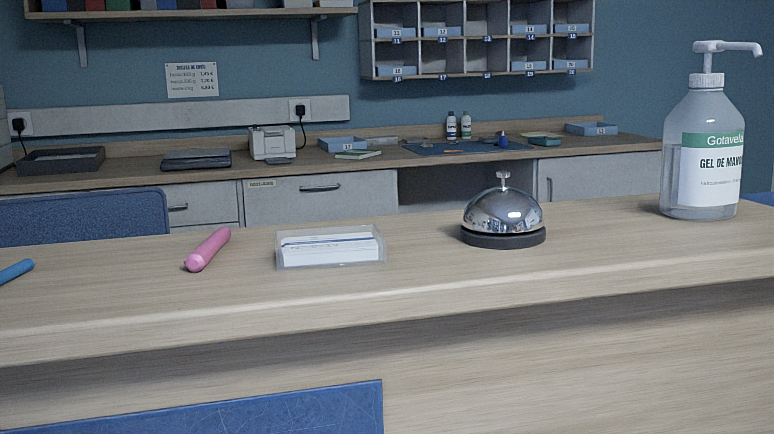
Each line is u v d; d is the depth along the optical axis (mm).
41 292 612
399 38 2708
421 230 780
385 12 2893
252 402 642
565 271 628
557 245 706
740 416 783
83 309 567
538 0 2855
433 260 669
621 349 727
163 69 2755
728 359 762
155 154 2803
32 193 2277
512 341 695
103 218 1643
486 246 701
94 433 614
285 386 650
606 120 3242
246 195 2437
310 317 580
